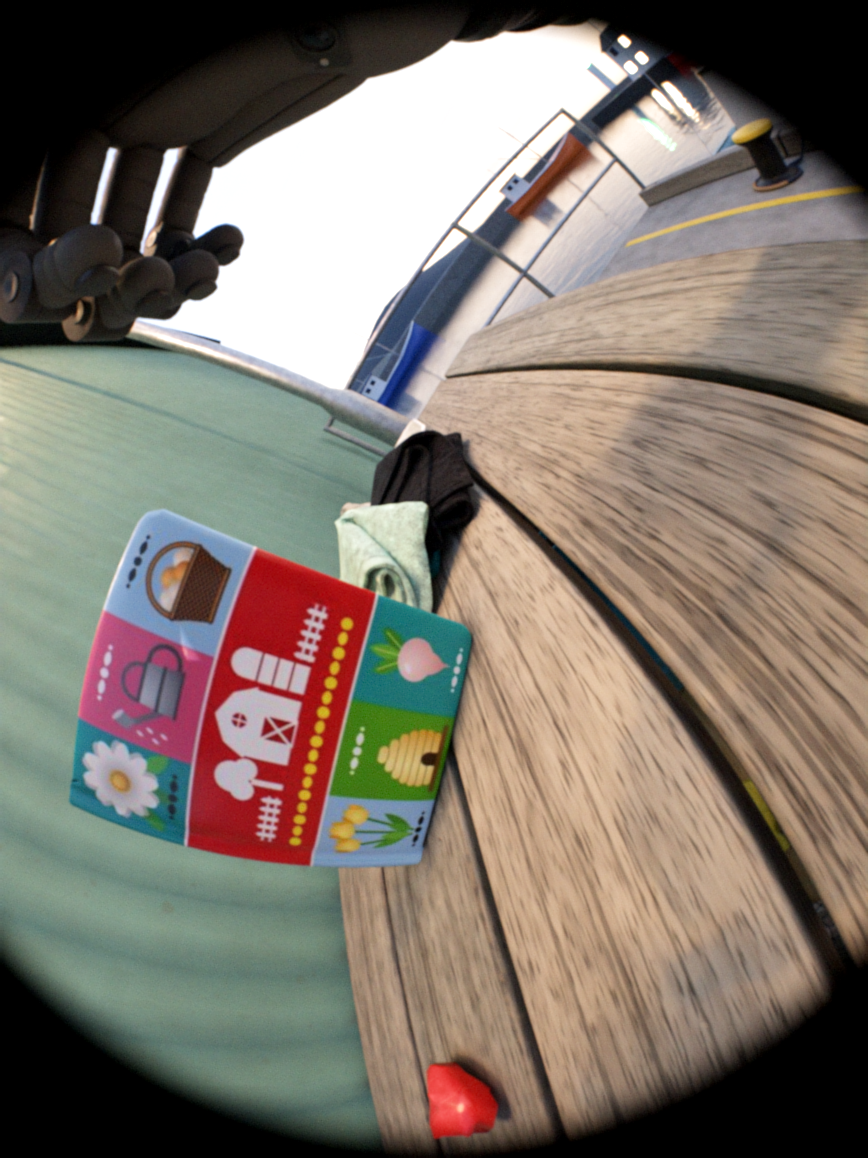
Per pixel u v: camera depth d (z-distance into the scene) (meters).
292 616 0.138
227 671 0.117
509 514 0.219
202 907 0.136
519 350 0.279
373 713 0.149
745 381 0.075
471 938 0.088
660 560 0.099
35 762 0.112
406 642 0.166
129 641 0.094
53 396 0.492
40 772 0.112
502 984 0.060
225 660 0.118
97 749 0.074
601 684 0.105
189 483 0.664
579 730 0.105
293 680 0.132
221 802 0.101
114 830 0.137
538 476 0.186
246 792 0.108
